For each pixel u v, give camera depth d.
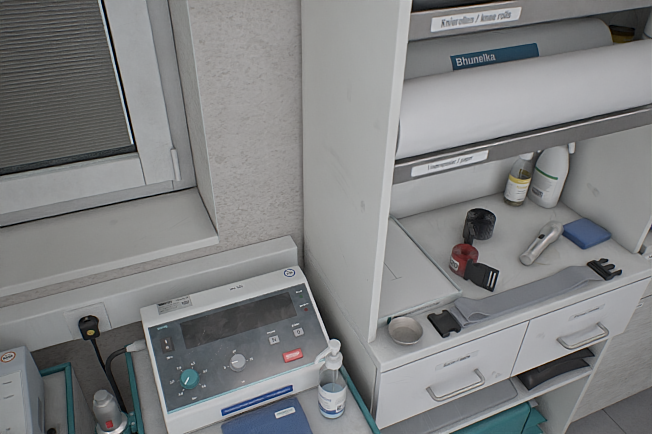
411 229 1.396
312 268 1.332
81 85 1.153
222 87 1.061
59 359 1.280
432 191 1.424
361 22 0.800
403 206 1.411
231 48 1.024
